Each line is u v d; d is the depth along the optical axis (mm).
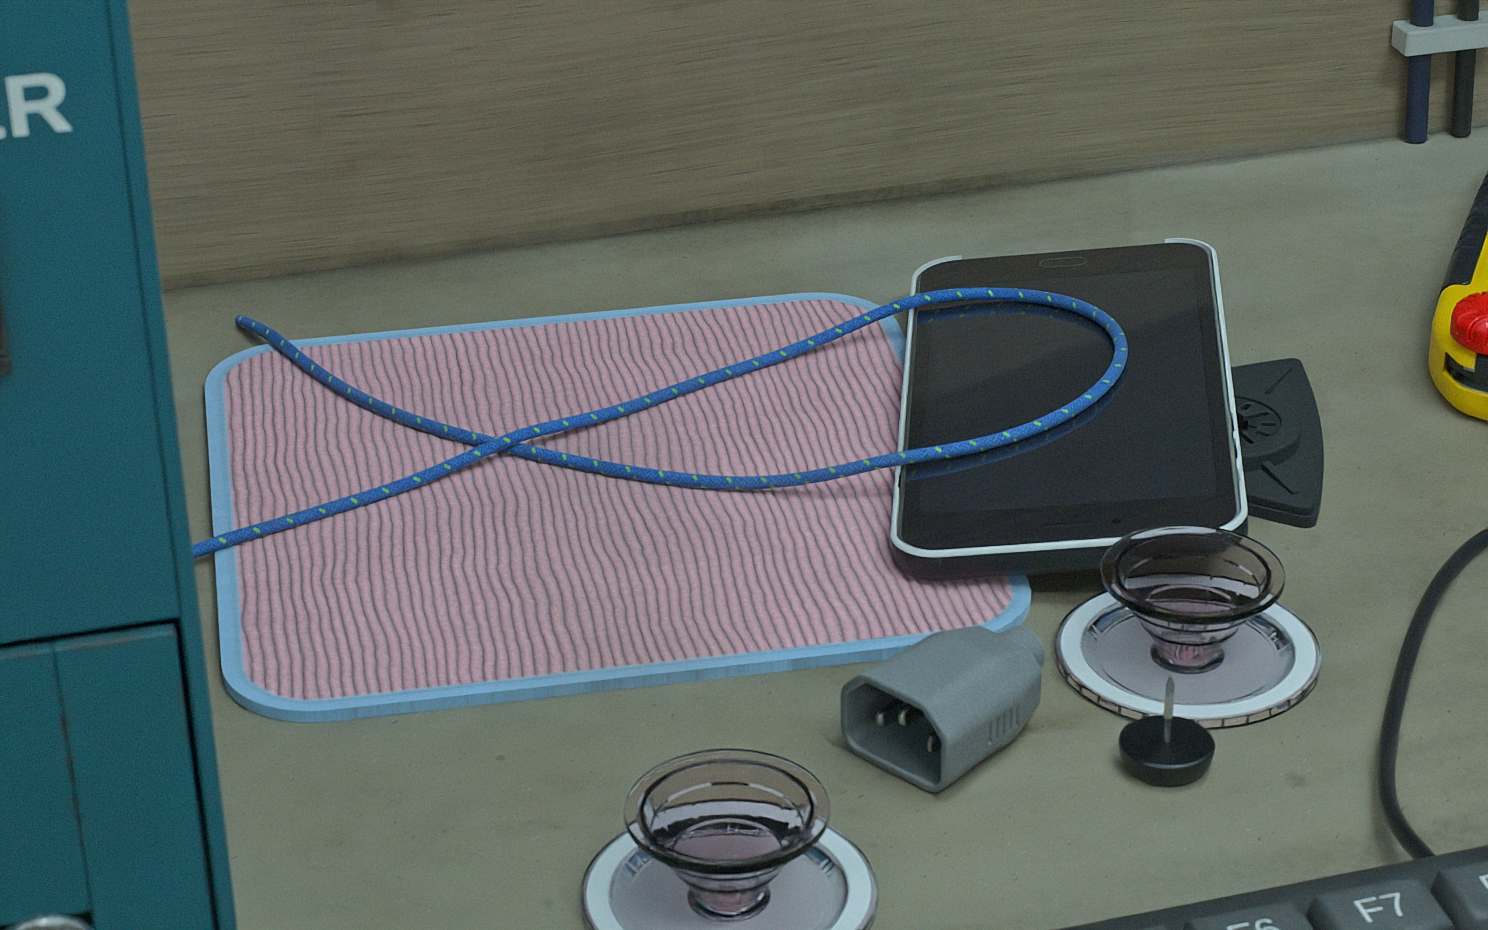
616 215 882
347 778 647
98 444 443
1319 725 659
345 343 818
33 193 423
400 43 841
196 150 839
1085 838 625
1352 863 616
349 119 847
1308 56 917
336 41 835
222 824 479
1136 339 781
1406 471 756
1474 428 775
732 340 817
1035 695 654
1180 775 637
